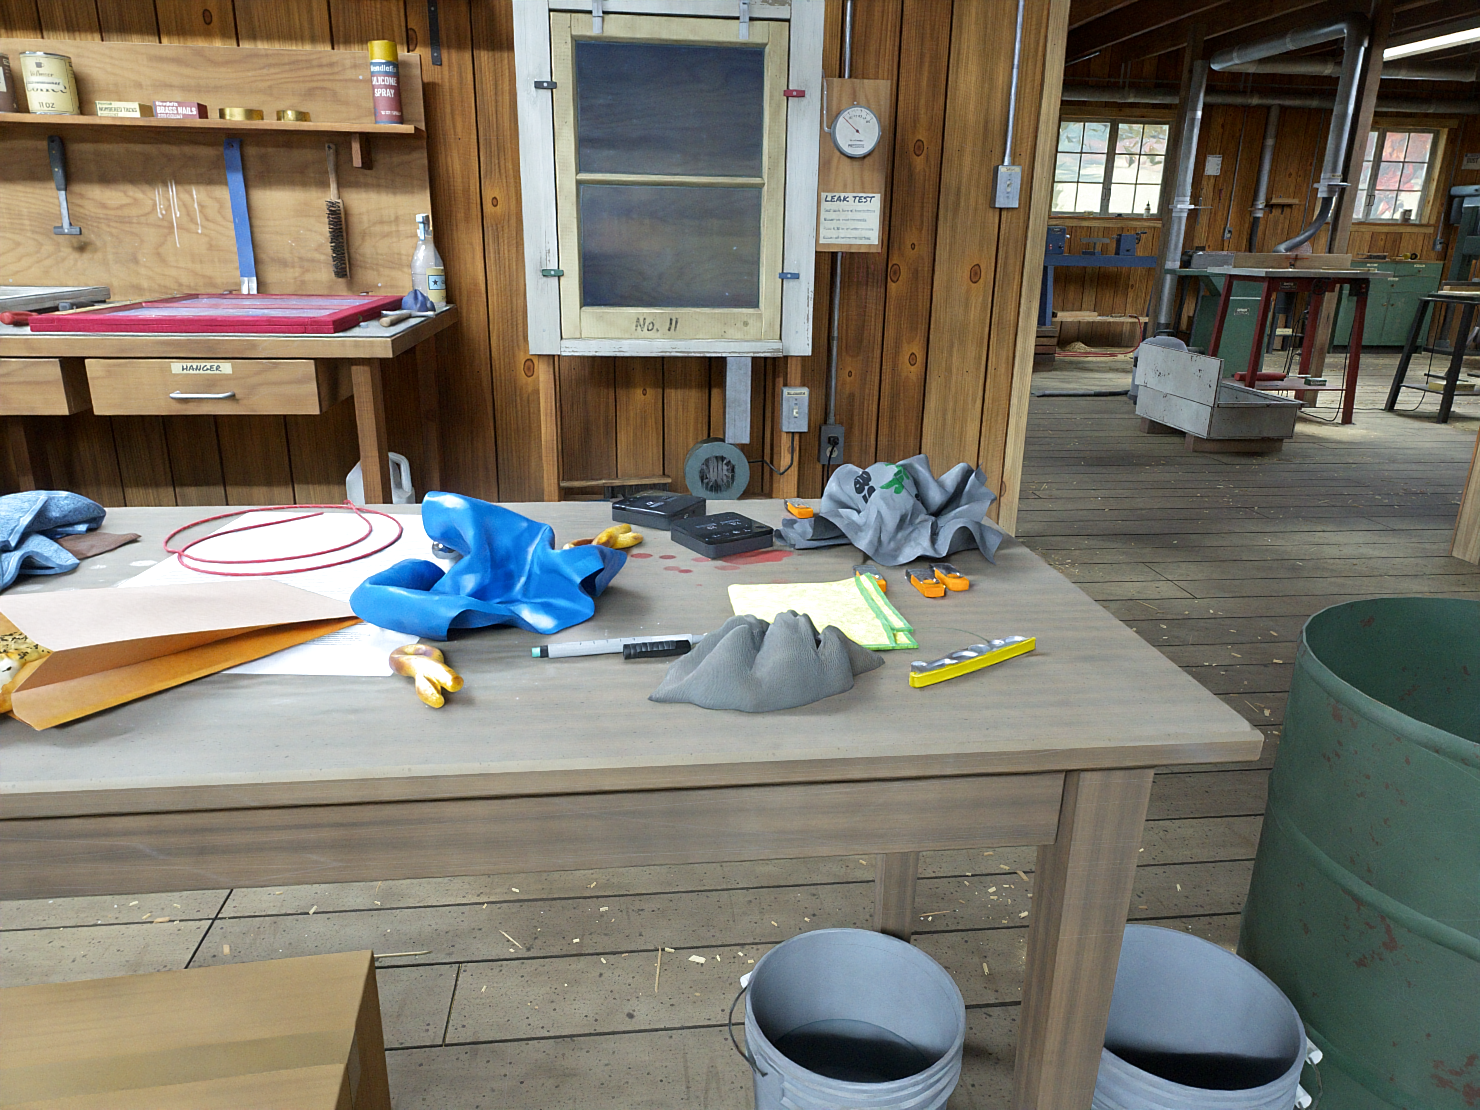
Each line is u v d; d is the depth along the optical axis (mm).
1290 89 9667
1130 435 5711
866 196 2518
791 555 1005
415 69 2573
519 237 2818
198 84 2528
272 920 1621
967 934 1619
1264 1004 1101
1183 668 2633
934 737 649
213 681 709
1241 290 7766
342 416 2913
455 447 2978
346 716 662
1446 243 10323
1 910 1632
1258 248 10113
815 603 850
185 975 1134
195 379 1951
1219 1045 1159
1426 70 7691
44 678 641
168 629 691
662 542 1041
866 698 701
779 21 2400
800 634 696
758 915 1654
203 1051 1030
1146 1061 1218
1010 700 702
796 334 2601
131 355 1923
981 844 742
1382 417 6451
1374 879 1052
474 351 2900
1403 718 1005
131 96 2519
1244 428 5193
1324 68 7602
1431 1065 1035
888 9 2747
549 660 753
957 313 3027
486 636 795
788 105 2430
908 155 2870
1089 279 10012
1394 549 3686
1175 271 7658
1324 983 1124
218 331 1949
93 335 1909
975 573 964
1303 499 4372
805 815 717
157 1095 978
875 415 3095
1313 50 8607
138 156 2561
